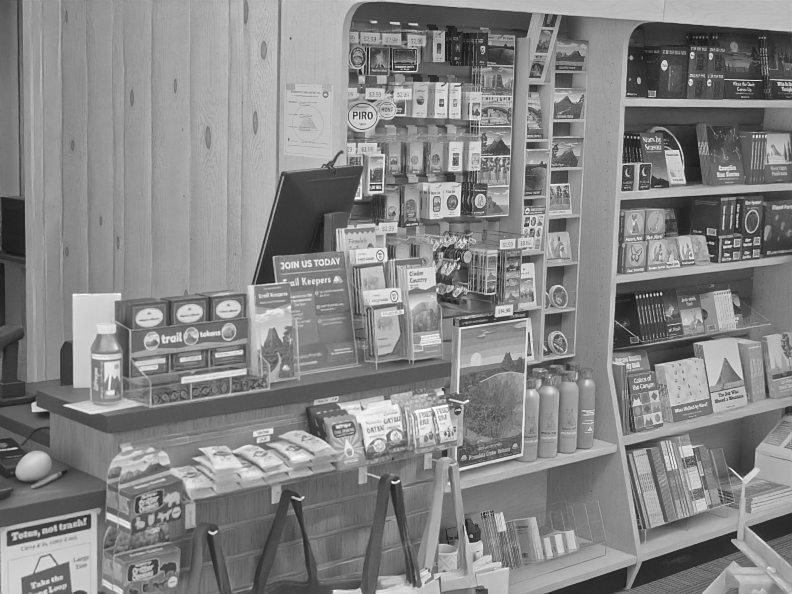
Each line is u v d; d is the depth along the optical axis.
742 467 5.819
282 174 3.449
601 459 4.824
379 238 4.153
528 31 4.530
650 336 4.992
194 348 3.147
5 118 7.439
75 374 3.147
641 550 4.804
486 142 4.509
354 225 4.259
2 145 7.447
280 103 4.051
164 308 3.087
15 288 7.336
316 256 3.436
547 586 4.450
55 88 4.922
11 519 2.799
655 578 4.890
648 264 4.866
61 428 3.118
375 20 4.210
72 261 4.985
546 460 4.545
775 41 5.304
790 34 5.492
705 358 5.188
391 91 4.200
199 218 4.385
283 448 3.173
